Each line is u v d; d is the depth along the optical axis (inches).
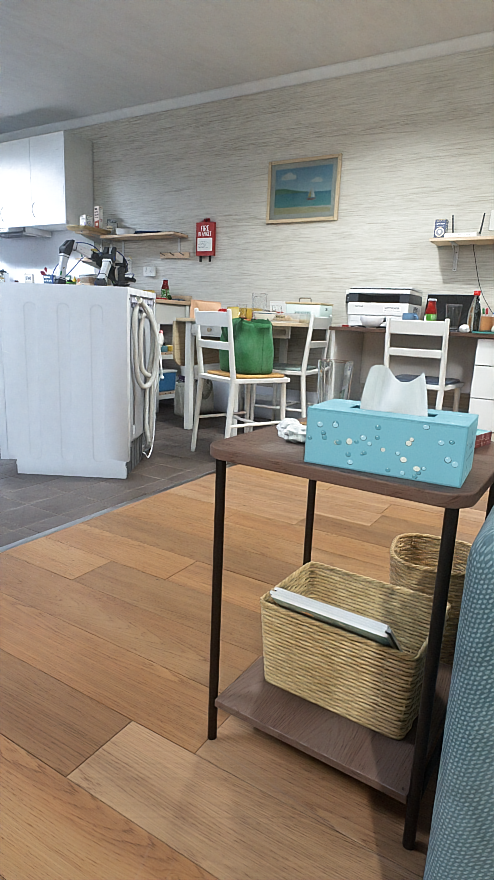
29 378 98.41
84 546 71.73
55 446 100.83
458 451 27.68
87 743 39.03
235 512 86.73
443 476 28.25
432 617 29.11
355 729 36.61
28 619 54.30
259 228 160.72
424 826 33.71
